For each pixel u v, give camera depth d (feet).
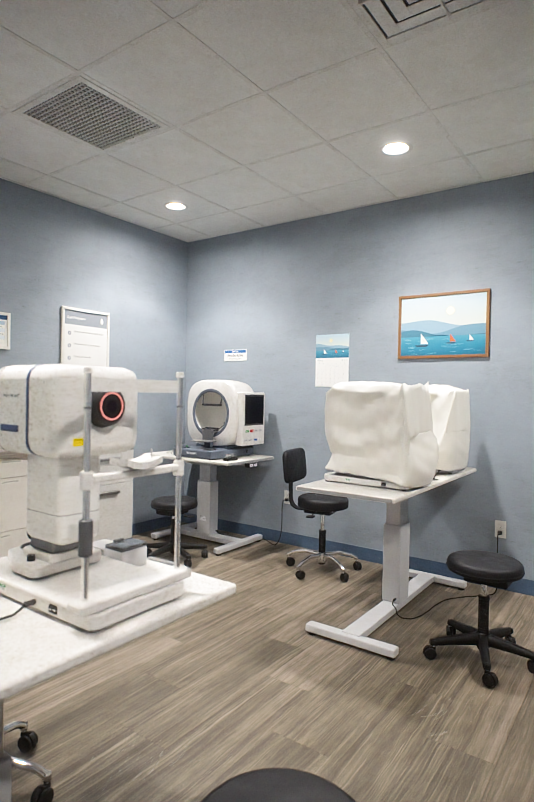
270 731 6.666
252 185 12.475
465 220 12.230
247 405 14.464
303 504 12.448
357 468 9.191
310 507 12.302
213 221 15.143
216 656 8.540
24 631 3.446
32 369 3.888
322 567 13.051
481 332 11.995
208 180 12.230
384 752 6.313
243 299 15.940
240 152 10.780
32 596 3.767
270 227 15.372
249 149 10.640
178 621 9.819
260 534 15.305
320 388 14.423
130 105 9.044
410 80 8.219
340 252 14.075
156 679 7.823
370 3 6.569
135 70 8.094
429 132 9.822
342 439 9.341
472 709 7.218
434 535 12.643
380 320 13.427
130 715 6.942
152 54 7.703
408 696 7.502
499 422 11.811
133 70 8.095
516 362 11.611
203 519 15.097
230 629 9.527
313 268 14.548
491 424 11.907
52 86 8.545
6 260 12.445
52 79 8.369
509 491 11.693
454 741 6.539
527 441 11.485
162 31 7.208
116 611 3.536
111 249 14.832
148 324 15.977
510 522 11.681
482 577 8.084
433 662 8.477
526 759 6.237
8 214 12.459
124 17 6.952
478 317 12.032
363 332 13.695
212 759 6.137
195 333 17.059
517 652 8.271
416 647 8.974
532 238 11.428
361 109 9.077
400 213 13.124
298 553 14.166
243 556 13.815
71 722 6.772
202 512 15.121
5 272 12.433
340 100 8.812
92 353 14.366
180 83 8.413
